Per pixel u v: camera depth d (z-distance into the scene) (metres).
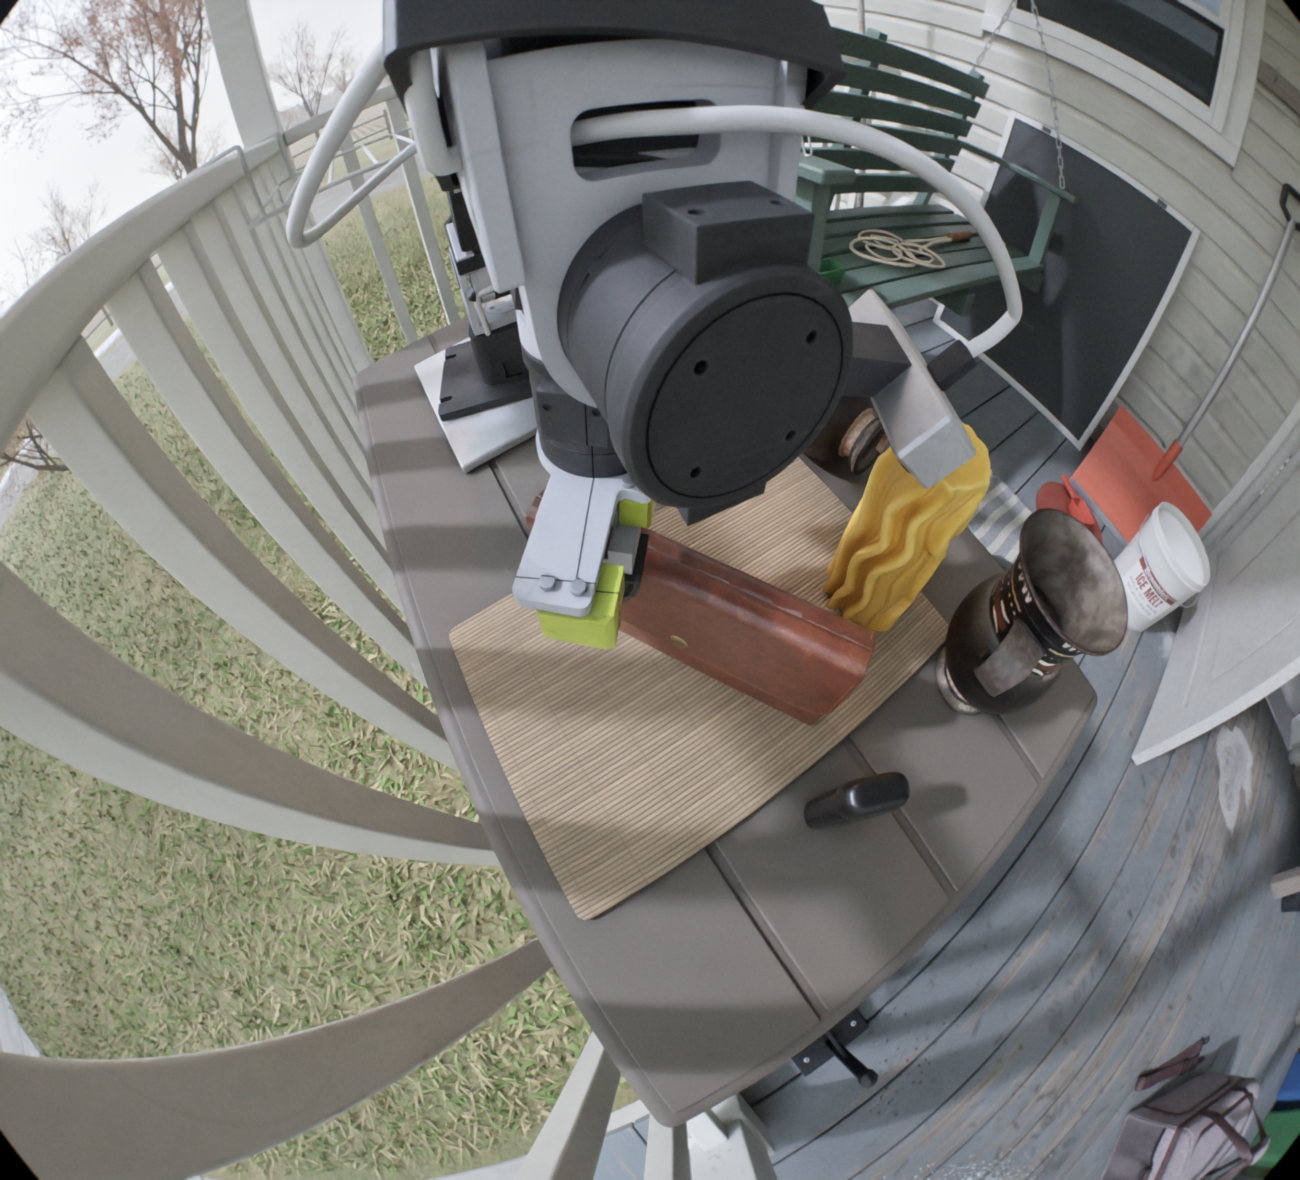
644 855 0.266
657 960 0.237
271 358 0.430
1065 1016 0.472
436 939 0.934
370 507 0.680
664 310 0.072
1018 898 0.634
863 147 0.074
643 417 0.083
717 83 0.072
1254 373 0.522
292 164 0.621
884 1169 0.389
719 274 0.070
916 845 0.262
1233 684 0.448
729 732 0.303
